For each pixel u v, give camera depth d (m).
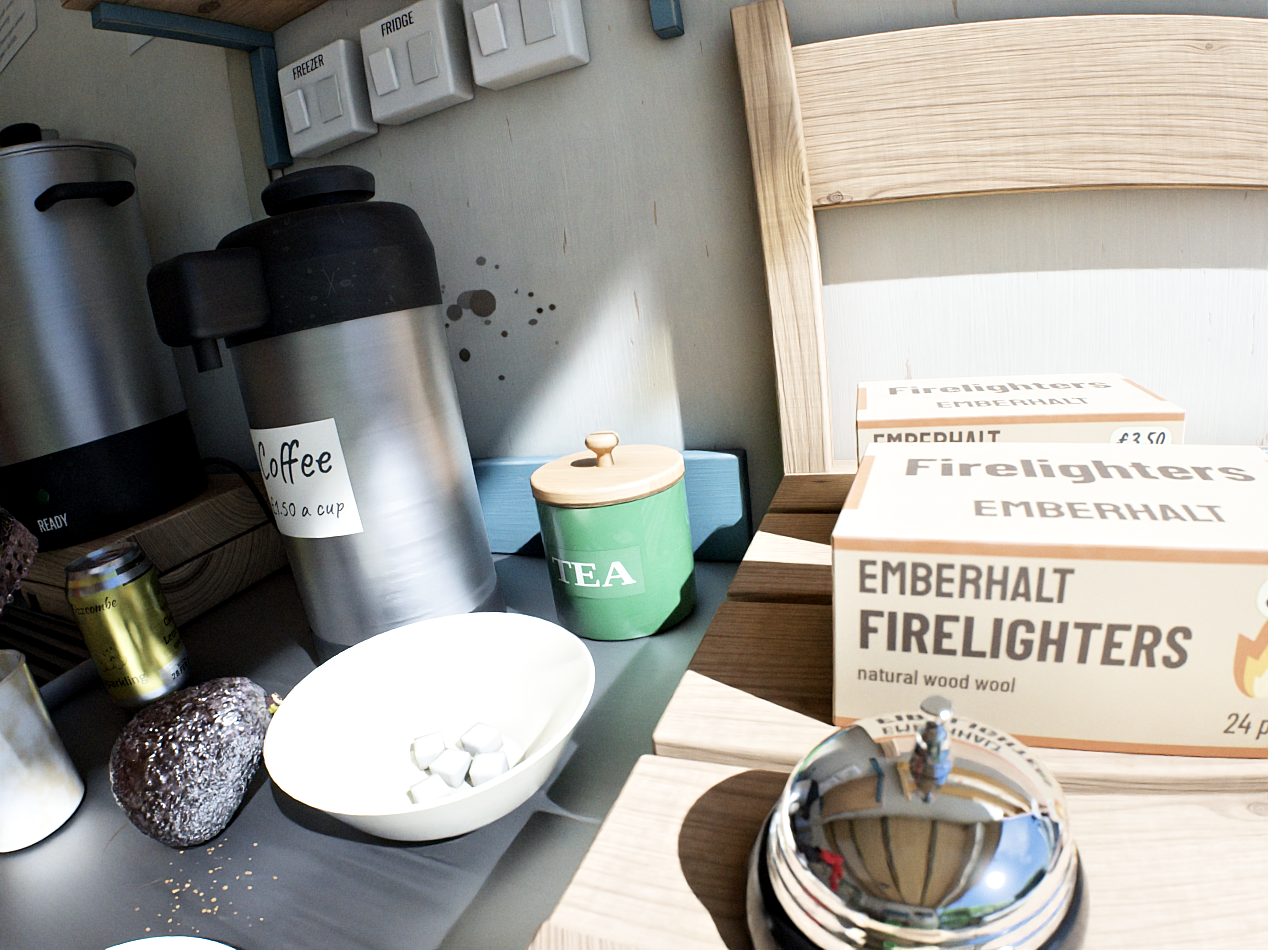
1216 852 0.124
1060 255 0.379
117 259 0.510
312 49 0.534
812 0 0.381
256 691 0.300
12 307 0.443
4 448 0.470
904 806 0.120
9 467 0.476
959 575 0.174
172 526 0.550
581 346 0.539
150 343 0.554
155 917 0.245
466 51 0.480
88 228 0.478
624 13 0.430
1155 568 0.147
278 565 0.662
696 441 0.530
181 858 0.282
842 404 0.474
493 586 0.469
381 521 0.390
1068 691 0.169
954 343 0.428
